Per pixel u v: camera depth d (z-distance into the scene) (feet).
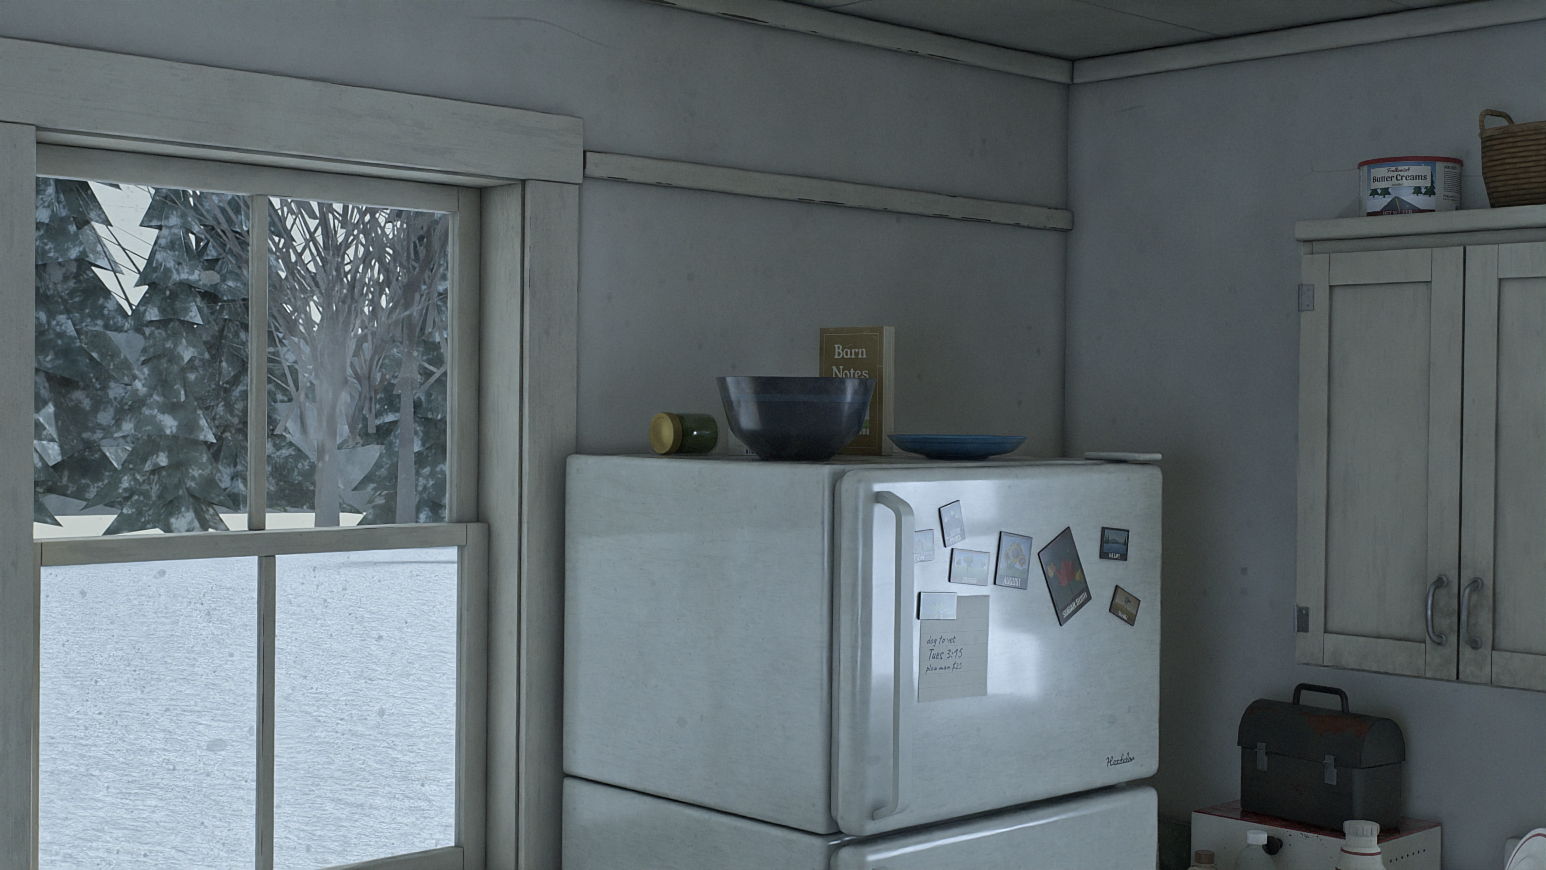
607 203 10.813
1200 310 12.846
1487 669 10.309
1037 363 13.440
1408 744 11.778
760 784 9.346
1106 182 13.396
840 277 12.092
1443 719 11.615
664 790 9.859
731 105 11.439
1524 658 10.164
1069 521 9.897
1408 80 11.774
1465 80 11.511
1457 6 11.471
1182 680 12.950
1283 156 12.396
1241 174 12.619
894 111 12.403
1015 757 9.633
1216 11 11.845
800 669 9.147
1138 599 10.296
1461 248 10.412
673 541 9.807
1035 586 9.717
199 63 9.122
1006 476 9.558
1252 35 12.481
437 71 10.030
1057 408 13.601
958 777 9.339
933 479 9.187
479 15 10.203
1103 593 10.104
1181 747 12.957
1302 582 11.107
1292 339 12.350
